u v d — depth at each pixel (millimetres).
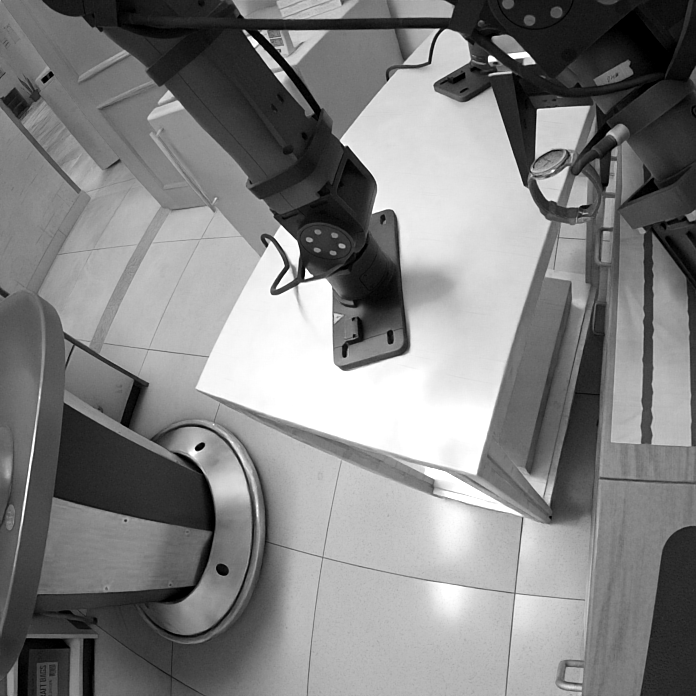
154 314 1430
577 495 1195
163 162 1388
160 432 1161
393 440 353
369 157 506
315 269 329
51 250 1579
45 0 68
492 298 413
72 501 500
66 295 1489
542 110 543
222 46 167
